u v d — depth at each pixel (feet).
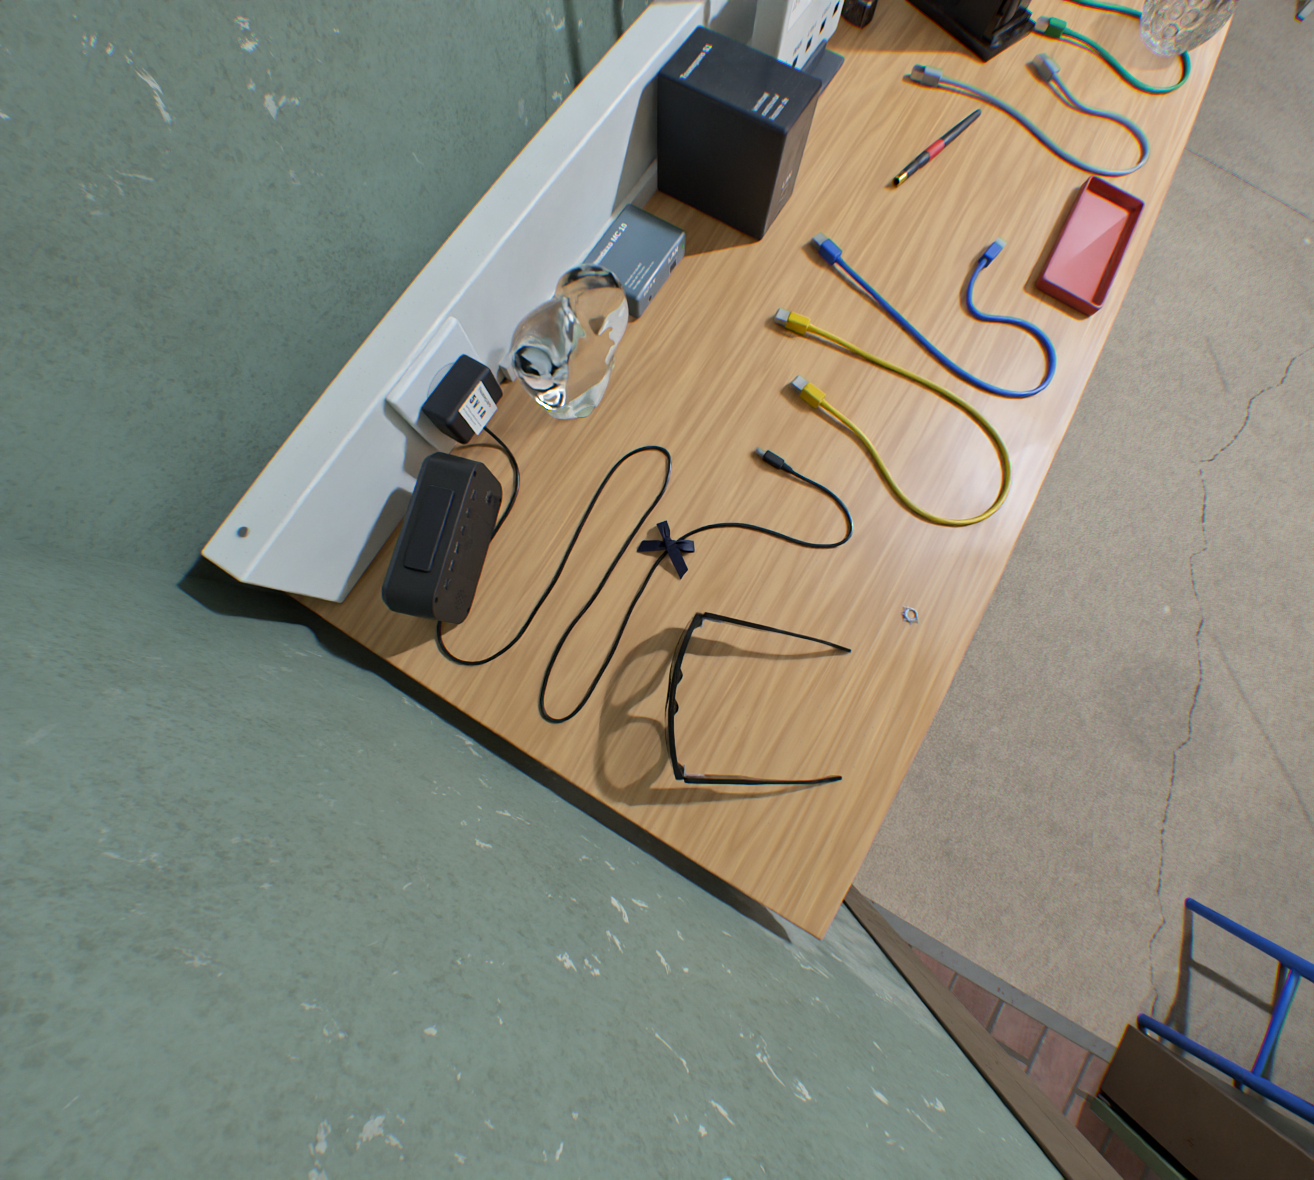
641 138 1.468
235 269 0.995
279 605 1.485
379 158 1.131
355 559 1.348
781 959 1.172
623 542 1.433
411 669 1.367
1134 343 4.321
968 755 3.676
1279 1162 2.267
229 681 0.906
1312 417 4.201
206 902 0.480
